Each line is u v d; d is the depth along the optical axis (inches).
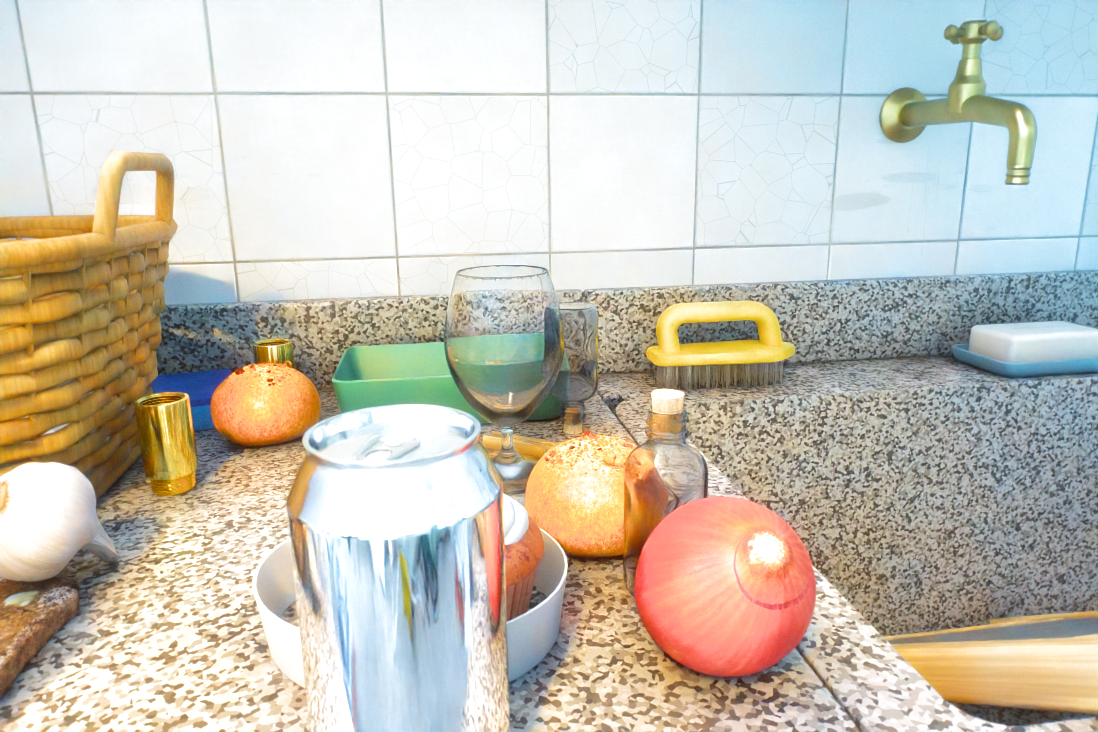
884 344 32.31
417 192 28.99
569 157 29.60
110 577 15.79
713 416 27.12
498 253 30.11
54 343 16.60
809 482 28.28
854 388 28.32
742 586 10.98
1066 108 32.44
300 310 28.11
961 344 32.27
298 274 29.01
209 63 26.84
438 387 24.01
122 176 17.55
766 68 29.99
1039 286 32.84
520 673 12.55
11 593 14.35
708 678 12.46
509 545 12.59
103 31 26.07
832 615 14.15
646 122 29.75
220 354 28.03
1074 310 33.41
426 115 28.39
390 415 10.28
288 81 27.37
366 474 8.42
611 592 15.00
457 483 8.73
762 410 27.38
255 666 12.90
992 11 30.91
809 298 31.25
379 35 27.49
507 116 28.86
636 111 29.59
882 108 30.98
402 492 8.41
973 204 32.81
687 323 30.66
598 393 28.52
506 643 9.96
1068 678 11.83
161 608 14.65
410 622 8.58
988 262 33.59
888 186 31.98
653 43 29.07
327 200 28.54
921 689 12.14
